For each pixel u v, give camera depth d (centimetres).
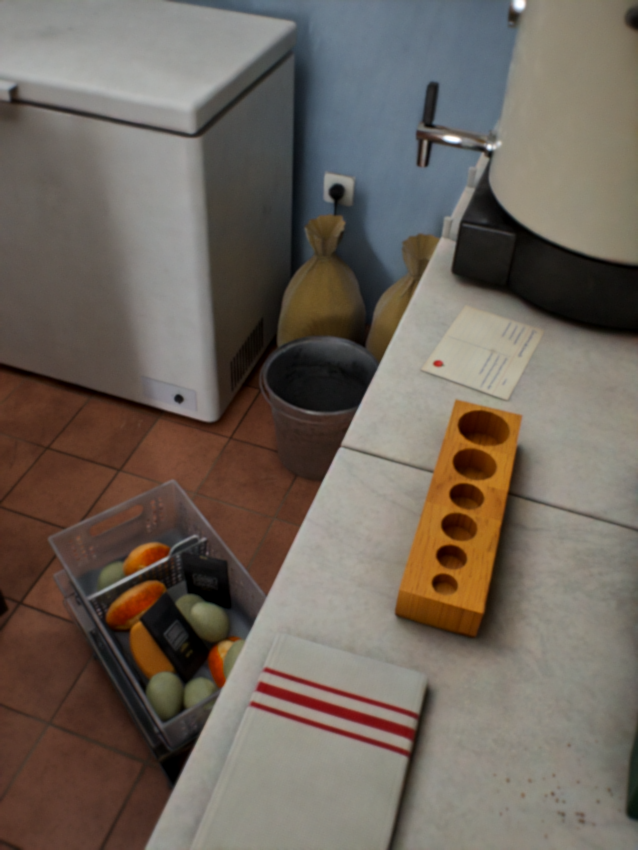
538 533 75.6
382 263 226.2
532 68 87.1
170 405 202.8
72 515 184.2
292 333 207.3
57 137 160.6
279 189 200.2
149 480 193.1
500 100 186.1
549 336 98.1
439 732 61.1
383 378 91.0
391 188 210.2
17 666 156.4
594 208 88.1
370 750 58.2
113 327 191.2
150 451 199.9
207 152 155.9
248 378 221.6
